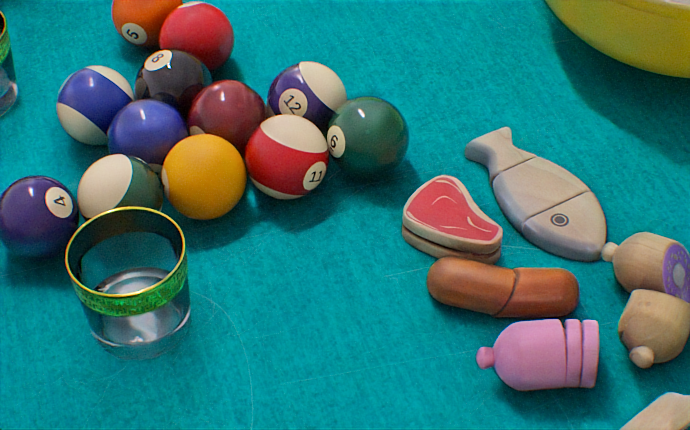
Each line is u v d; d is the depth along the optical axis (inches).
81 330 31.10
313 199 34.00
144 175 32.10
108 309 28.75
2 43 35.58
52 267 32.64
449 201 32.56
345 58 38.20
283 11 40.03
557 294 29.98
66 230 31.79
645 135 35.27
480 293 30.19
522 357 28.21
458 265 30.52
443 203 32.51
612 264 31.90
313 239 32.97
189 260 32.62
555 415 28.71
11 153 35.85
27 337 30.99
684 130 35.36
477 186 34.09
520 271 30.32
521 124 35.78
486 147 34.35
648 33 33.27
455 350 30.20
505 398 29.13
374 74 37.61
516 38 38.58
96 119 34.41
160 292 28.74
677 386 29.09
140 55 38.77
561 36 38.58
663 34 33.06
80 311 31.54
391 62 37.98
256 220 33.54
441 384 29.50
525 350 28.23
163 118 33.44
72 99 34.40
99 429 28.96
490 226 31.85
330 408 29.16
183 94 34.81
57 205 31.56
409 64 37.87
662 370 29.45
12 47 39.42
